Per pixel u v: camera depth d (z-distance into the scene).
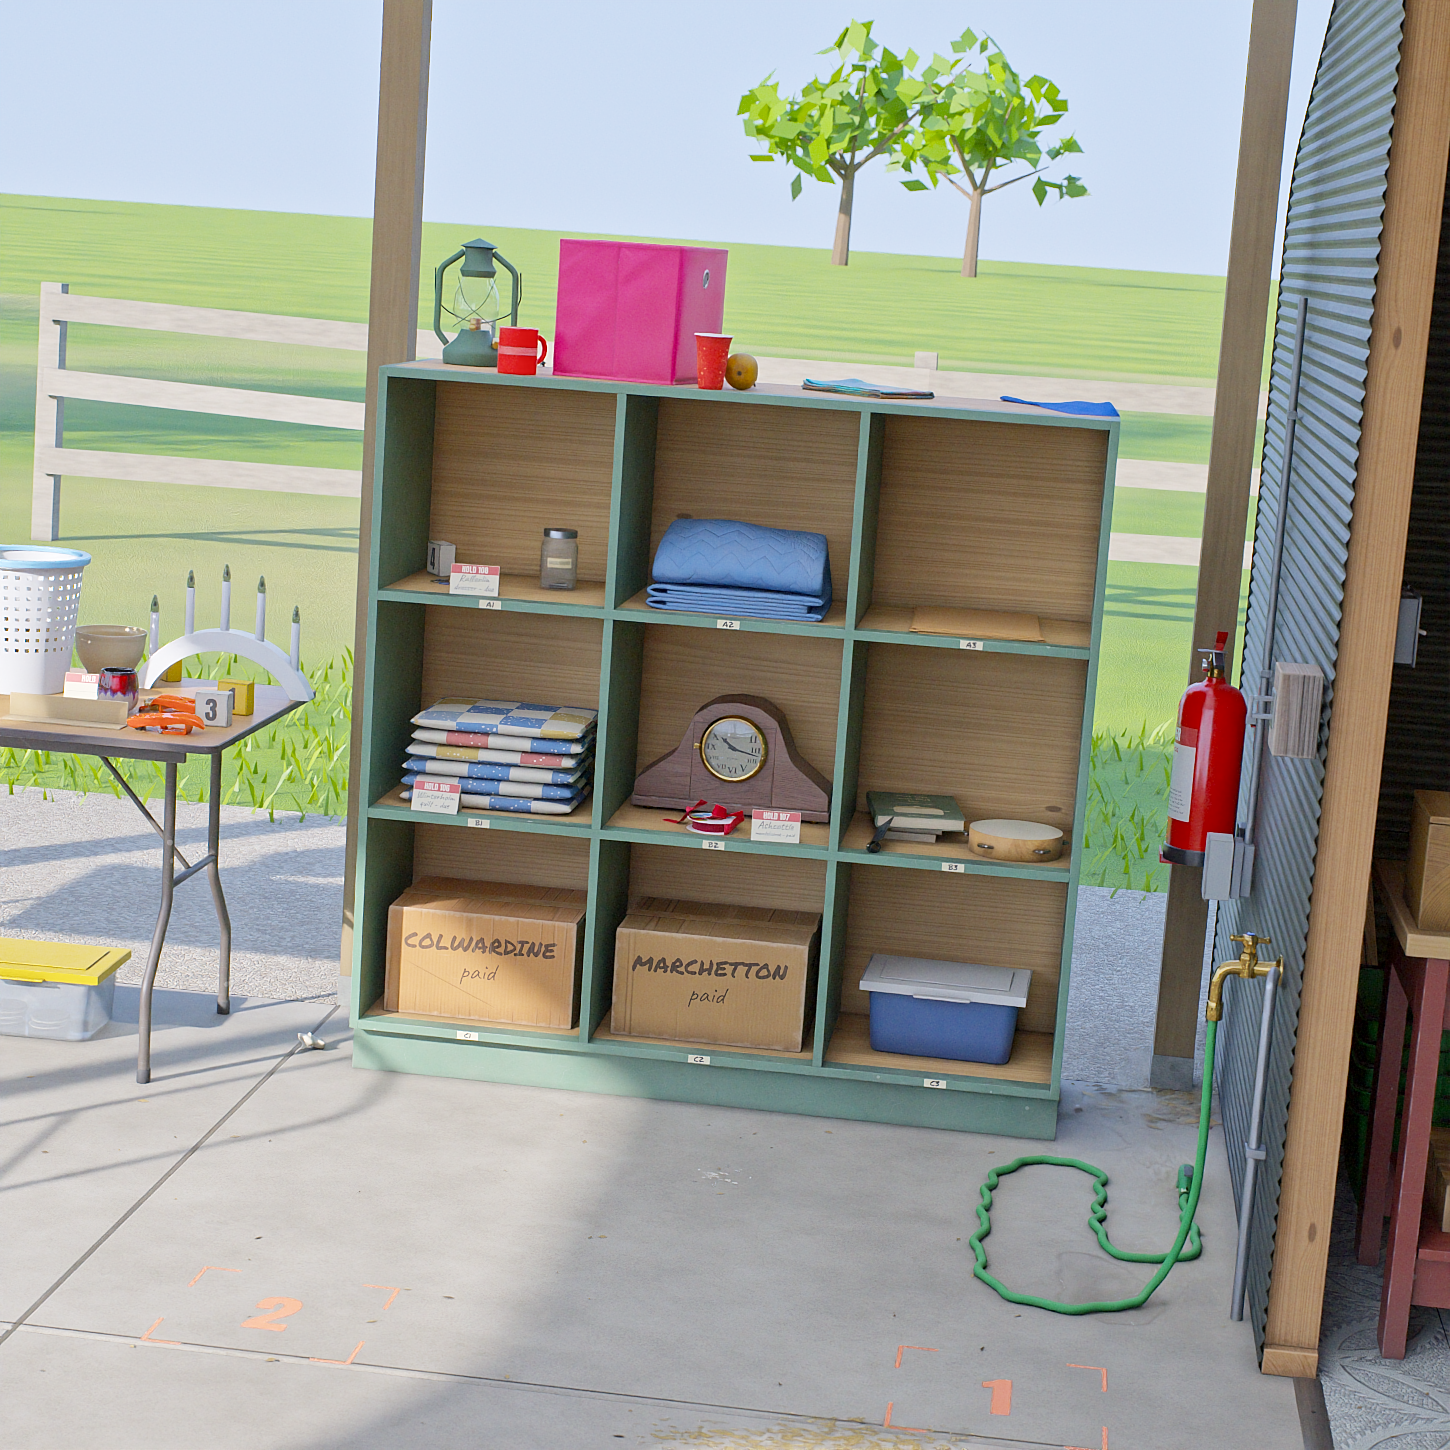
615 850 6.033
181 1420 4.217
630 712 6.072
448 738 5.901
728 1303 4.826
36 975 5.998
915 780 6.150
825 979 5.795
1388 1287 4.766
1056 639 5.736
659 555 5.803
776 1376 4.530
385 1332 4.601
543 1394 4.400
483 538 6.185
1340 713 4.497
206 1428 4.196
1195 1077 6.355
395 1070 5.991
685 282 5.686
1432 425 6.524
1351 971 4.564
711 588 5.798
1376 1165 5.180
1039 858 5.774
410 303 6.193
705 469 6.096
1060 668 6.068
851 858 5.744
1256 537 6.617
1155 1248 5.235
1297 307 5.969
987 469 6.017
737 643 6.150
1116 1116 6.024
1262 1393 4.593
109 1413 4.224
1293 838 4.947
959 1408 4.454
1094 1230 5.291
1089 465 5.988
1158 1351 4.741
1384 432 4.416
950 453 6.022
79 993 6.417
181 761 5.635
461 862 6.315
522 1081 5.958
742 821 5.872
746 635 6.145
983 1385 4.548
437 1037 5.966
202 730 5.724
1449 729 6.632
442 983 5.993
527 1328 4.657
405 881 6.268
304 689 6.135
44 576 5.920
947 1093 5.842
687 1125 5.769
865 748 6.152
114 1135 5.469
